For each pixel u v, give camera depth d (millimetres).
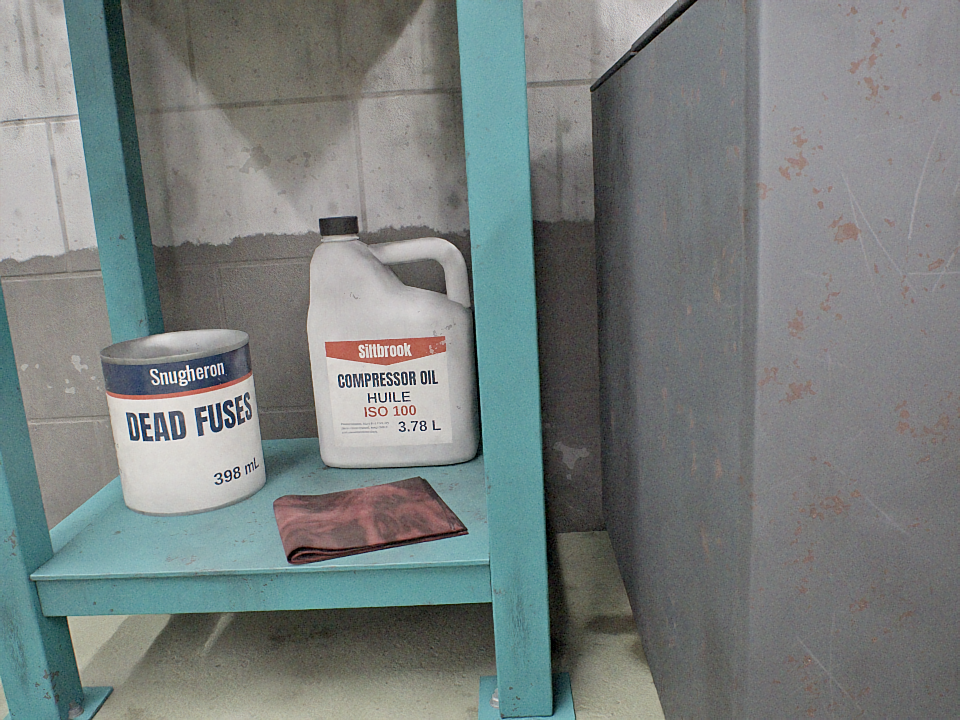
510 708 733
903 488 389
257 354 1078
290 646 884
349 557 722
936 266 364
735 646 417
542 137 1009
